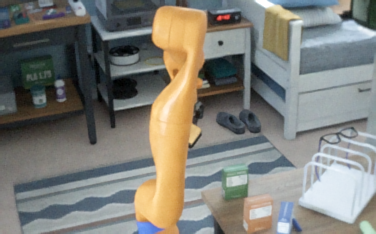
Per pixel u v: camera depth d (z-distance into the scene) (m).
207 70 3.964
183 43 1.203
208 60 4.347
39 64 3.729
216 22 3.633
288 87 3.413
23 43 3.113
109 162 3.392
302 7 3.672
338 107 3.592
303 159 3.348
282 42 3.353
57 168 3.348
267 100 3.881
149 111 3.962
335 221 1.617
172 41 1.204
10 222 2.893
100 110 4.001
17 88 3.857
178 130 1.272
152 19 3.587
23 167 3.367
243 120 3.764
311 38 3.491
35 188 3.159
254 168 3.274
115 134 3.690
